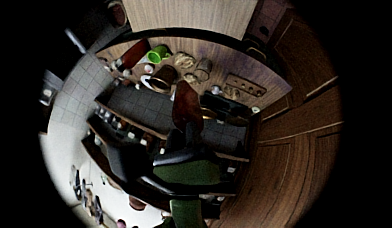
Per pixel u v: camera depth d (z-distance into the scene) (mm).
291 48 207
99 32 246
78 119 398
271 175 286
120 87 905
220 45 267
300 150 163
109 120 624
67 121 248
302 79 188
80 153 393
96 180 461
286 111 344
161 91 544
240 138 752
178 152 120
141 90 885
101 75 592
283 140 318
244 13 95
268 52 365
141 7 109
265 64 250
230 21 144
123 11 205
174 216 55
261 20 306
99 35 271
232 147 725
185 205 66
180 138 182
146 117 790
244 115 715
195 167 91
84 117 487
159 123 777
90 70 407
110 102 832
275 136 395
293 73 261
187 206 66
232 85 449
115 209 353
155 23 197
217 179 94
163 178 99
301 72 184
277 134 381
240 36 183
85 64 311
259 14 256
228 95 502
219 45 268
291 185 119
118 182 395
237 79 396
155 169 117
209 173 83
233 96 490
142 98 853
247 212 237
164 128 764
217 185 552
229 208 407
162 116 798
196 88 615
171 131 171
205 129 773
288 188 124
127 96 860
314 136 105
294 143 223
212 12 132
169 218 57
